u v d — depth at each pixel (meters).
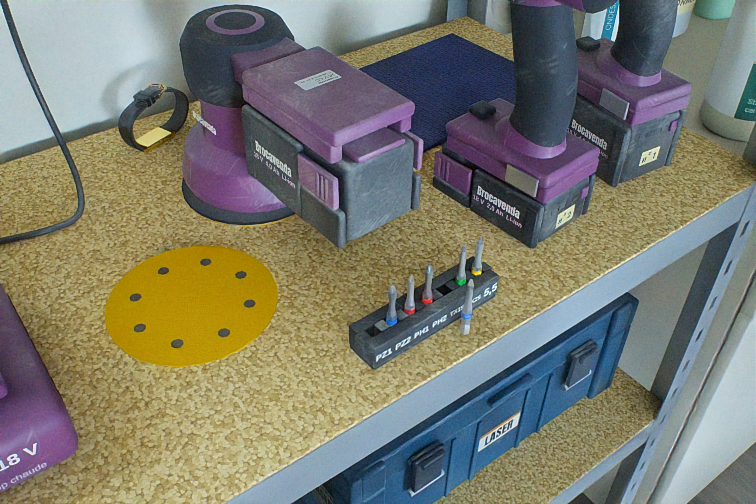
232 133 0.585
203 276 0.564
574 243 0.601
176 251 0.585
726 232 0.751
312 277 0.566
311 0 0.816
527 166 0.564
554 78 0.532
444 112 0.747
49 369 0.494
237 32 0.546
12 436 0.402
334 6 0.839
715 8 1.051
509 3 0.548
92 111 0.730
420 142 0.503
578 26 1.039
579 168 0.576
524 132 0.570
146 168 0.673
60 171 0.668
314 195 0.500
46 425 0.410
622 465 1.034
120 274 0.566
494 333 0.525
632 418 0.898
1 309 0.473
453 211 0.631
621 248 0.597
